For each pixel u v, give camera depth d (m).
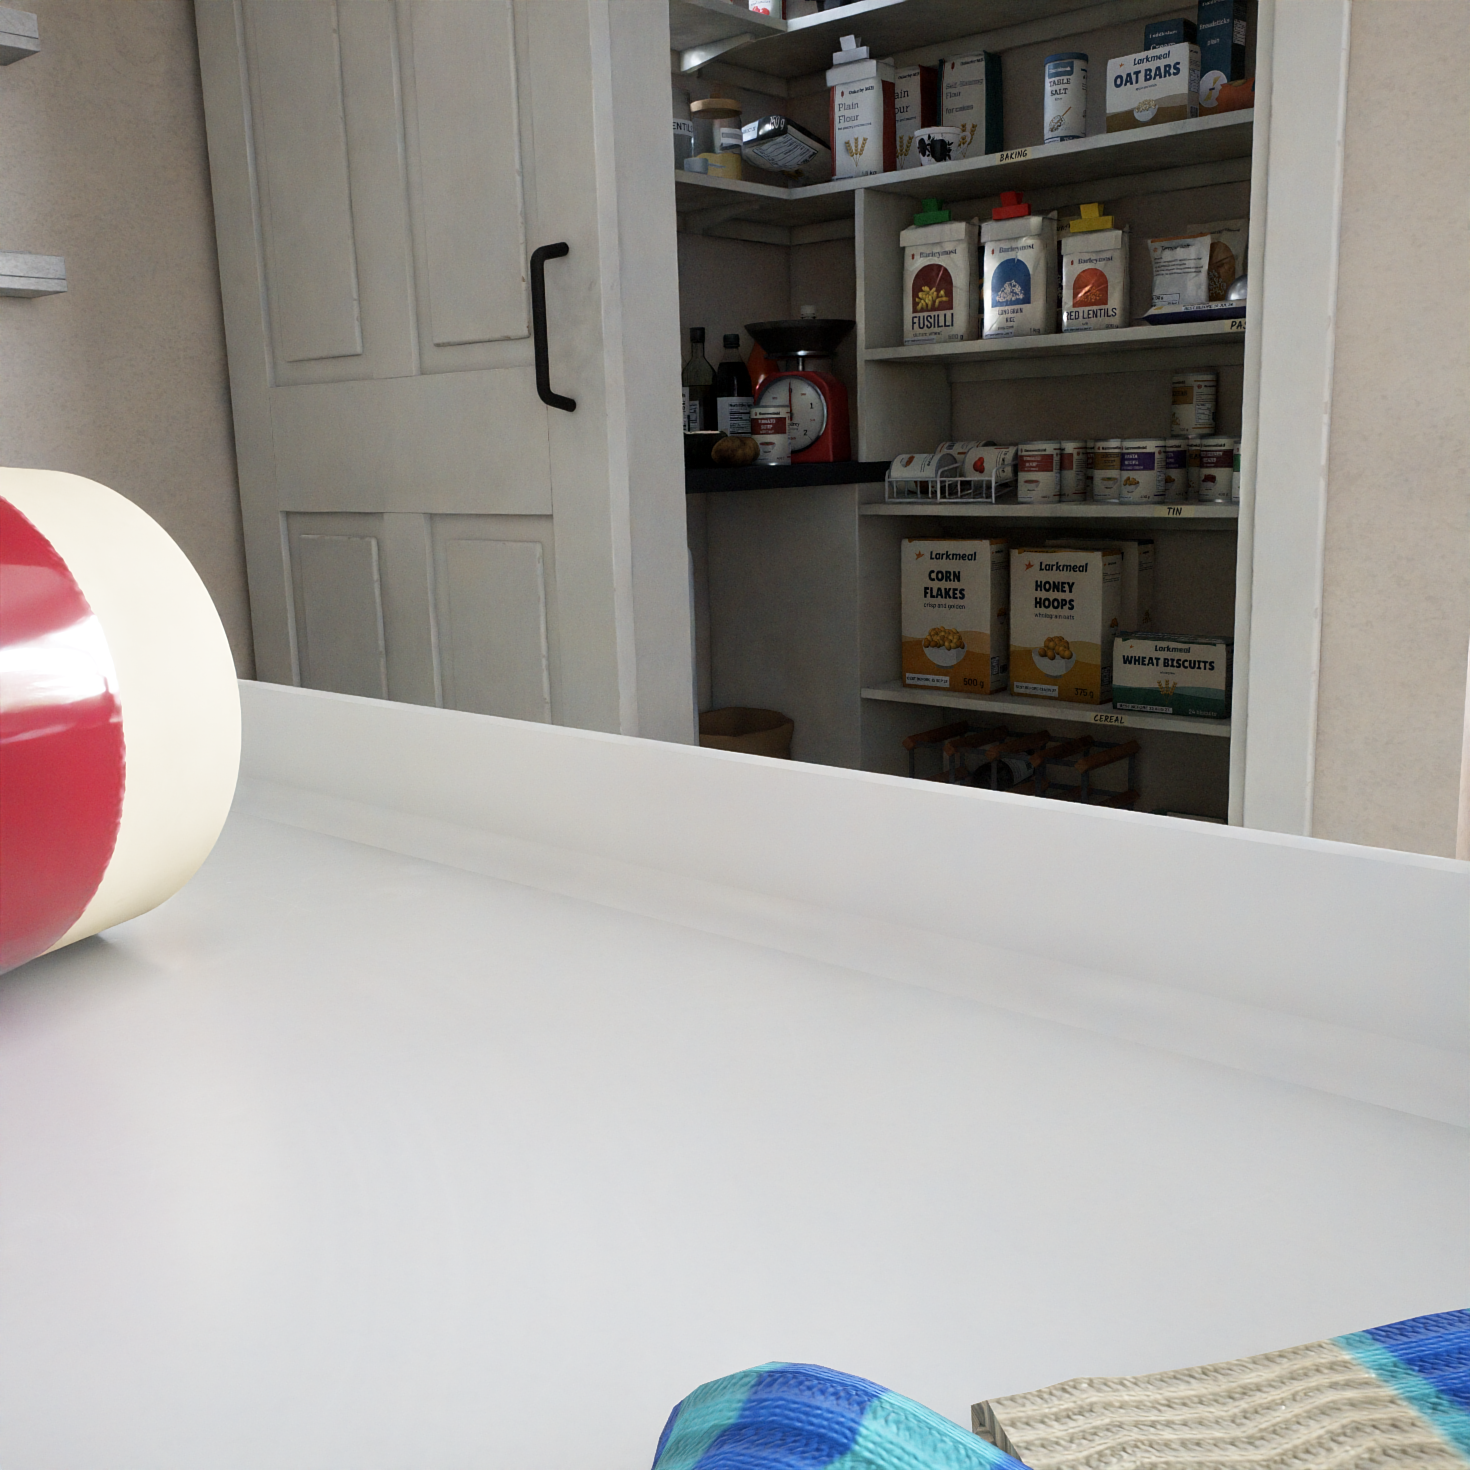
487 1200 0.156
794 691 3.079
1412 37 1.185
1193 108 2.434
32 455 2.112
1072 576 2.691
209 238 2.275
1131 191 2.732
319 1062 0.193
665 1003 0.210
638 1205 0.154
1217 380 2.701
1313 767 1.320
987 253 2.696
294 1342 0.132
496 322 1.868
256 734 0.333
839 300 3.216
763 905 0.238
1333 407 1.267
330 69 2.005
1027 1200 0.153
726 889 0.244
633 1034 0.199
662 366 1.879
